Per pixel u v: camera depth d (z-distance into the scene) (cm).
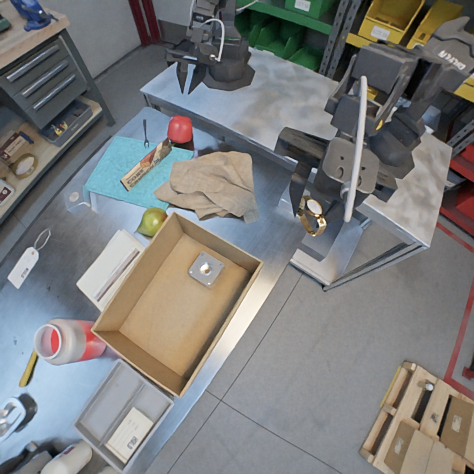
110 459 44.0
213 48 49.2
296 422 123.0
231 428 122.4
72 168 180.5
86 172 71.6
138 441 46.3
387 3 109.2
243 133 74.2
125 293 49.9
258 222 65.5
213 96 80.3
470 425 98.8
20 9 102.5
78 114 173.8
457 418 105.2
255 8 119.5
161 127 77.0
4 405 47.3
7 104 141.3
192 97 80.3
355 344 137.2
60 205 67.8
